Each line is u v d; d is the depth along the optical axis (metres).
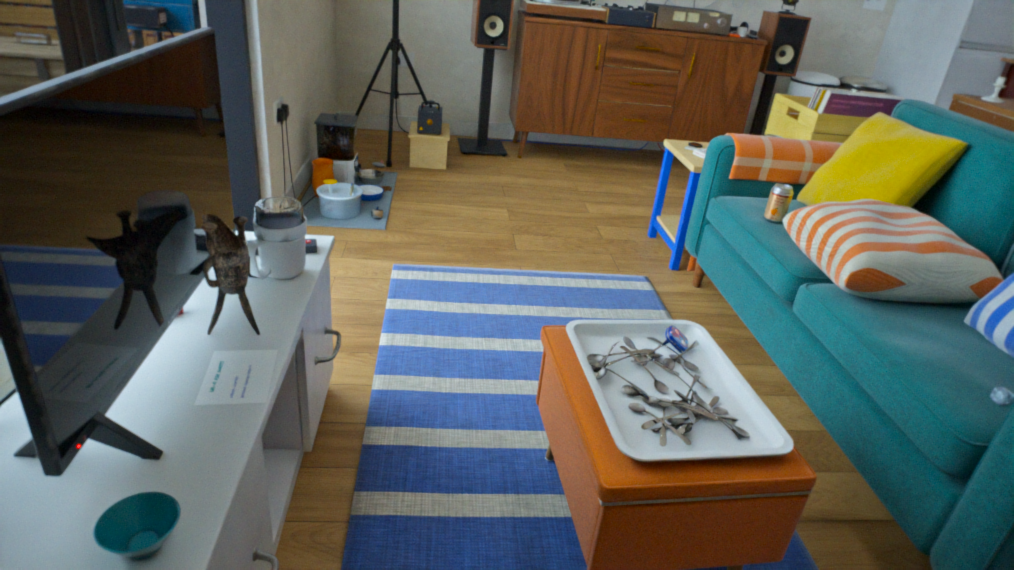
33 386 0.702
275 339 1.154
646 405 1.216
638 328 1.444
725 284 2.157
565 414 1.286
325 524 1.353
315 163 2.962
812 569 1.357
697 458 1.061
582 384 1.264
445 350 1.965
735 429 1.169
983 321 1.447
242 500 0.915
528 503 1.453
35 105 0.680
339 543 1.314
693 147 2.664
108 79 0.828
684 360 1.355
